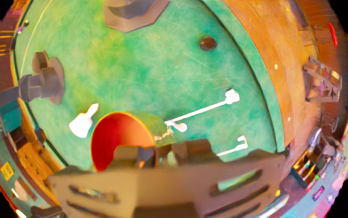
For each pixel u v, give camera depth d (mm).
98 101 335
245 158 56
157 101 333
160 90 323
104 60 295
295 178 1428
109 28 264
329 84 410
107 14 240
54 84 284
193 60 296
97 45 279
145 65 302
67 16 227
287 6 604
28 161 571
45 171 781
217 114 343
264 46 233
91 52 285
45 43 251
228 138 372
